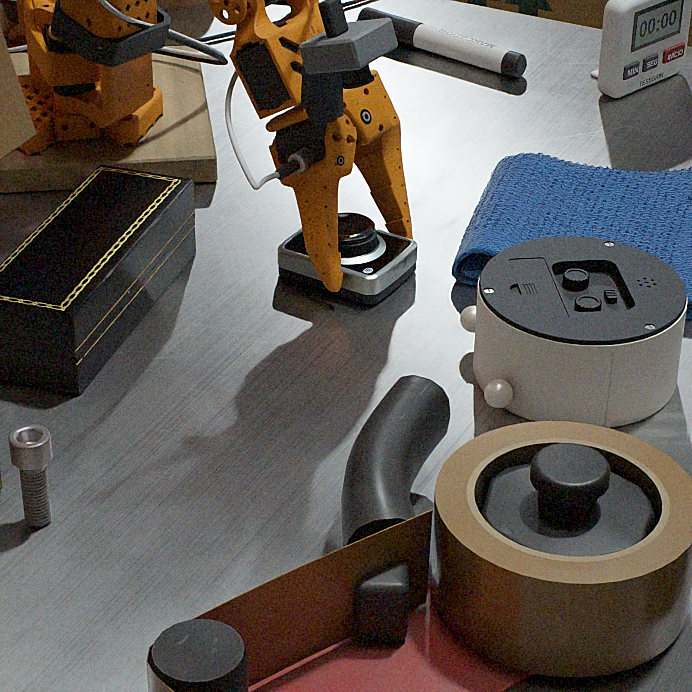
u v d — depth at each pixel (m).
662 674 0.686
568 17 1.814
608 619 0.665
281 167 0.900
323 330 0.902
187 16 1.268
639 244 0.963
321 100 0.891
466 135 1.102
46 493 0.753
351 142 0.912
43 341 0.836
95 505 0.774
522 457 0.732
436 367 0.873
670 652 0.697
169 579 0.732
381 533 0.679
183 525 0.763
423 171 1.058
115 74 0.995
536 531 0.687
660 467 0.717
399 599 0.683
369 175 0.956
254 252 0.971
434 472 0.798
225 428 0.826
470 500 0.697
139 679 0.681
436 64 1.198
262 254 0.969
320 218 0.907
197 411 0.838
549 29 1.253
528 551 0.670
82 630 0.704
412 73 1.184
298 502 0.778
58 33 0.988
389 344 0.891
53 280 0.849
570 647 0.671
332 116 0.903
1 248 0.972
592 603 0.659
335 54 0.856
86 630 0.704
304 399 0.847
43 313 0.827
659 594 0.670
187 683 0.600
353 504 0.705
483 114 1.129
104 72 0.992
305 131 0.909
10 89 0.656
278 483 0.790
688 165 1.069
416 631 0.703
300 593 0.665
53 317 0.826
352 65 0.853
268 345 0.889
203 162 1.034
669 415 0.839
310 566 0.662
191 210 0.949
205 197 1.027
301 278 0.937
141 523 0.764
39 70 1.064
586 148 1.088
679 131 1.110
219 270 0.954
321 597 0.674
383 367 0.872
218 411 0.838
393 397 0.766
